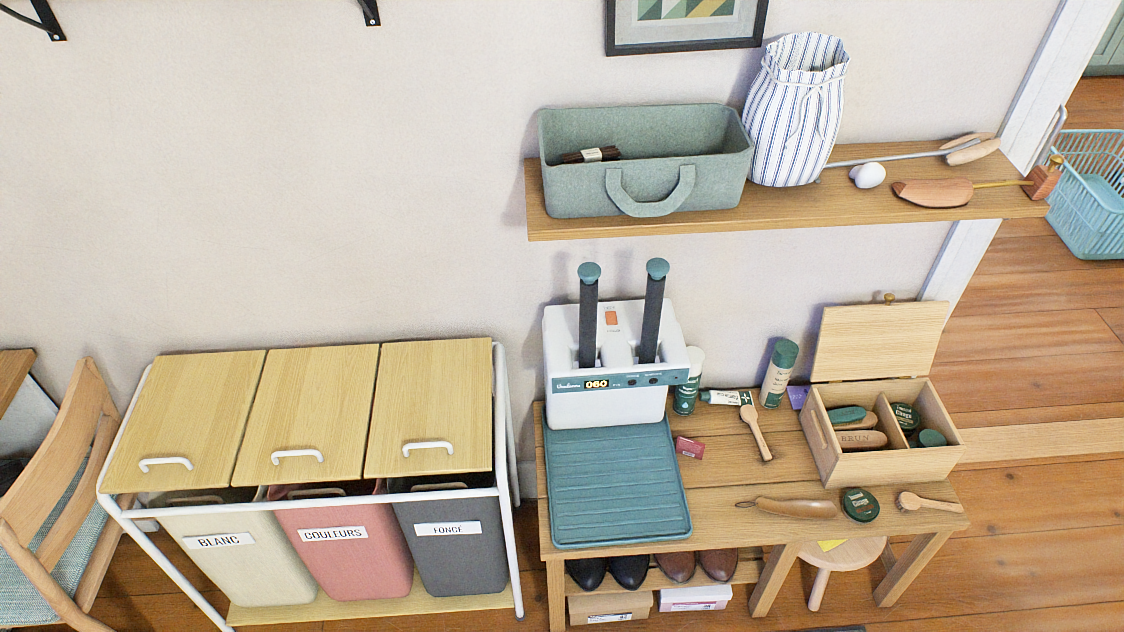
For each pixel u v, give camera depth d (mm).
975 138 1178
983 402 2242
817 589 1734
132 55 1045
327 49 1061
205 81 1083
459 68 1098
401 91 1119
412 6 1025
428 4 1024
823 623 1767
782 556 1528
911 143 1243
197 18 1014
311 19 1027
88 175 1186
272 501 1323
